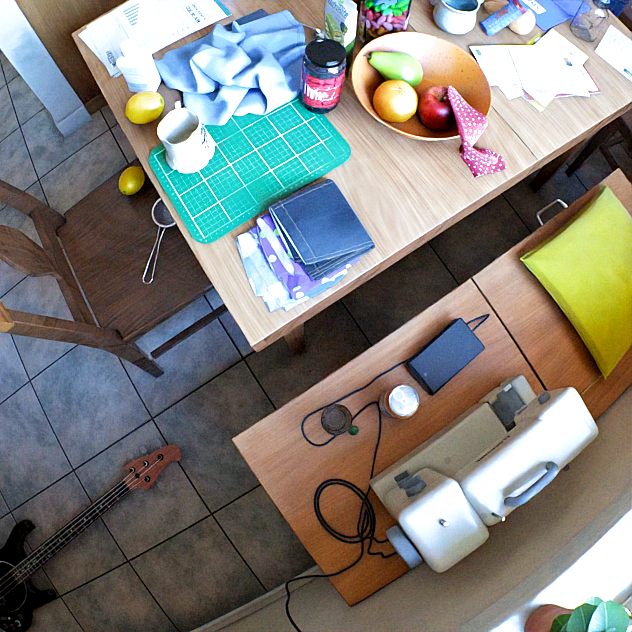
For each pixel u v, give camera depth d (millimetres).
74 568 1319
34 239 1557
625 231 970
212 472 1395
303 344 1380
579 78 815
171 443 1413
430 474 777
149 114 758
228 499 1378
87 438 1414
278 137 786
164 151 783
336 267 721
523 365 996
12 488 1372
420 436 969
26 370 1460
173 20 854
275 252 730
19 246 802
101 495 1376
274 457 962
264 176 770
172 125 722
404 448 964
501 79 810
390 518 934
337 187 755
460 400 983
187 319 1492
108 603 1296
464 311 1022
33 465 1392
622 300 929
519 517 816
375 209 760
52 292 1515
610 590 487
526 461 676
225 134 788
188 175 772
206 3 864
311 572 1316
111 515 1363
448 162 778
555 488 819
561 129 798
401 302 1499
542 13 863
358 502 942
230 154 780
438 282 1511
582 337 964
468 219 1556
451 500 672
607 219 978
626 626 343
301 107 798
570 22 867
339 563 915
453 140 788
